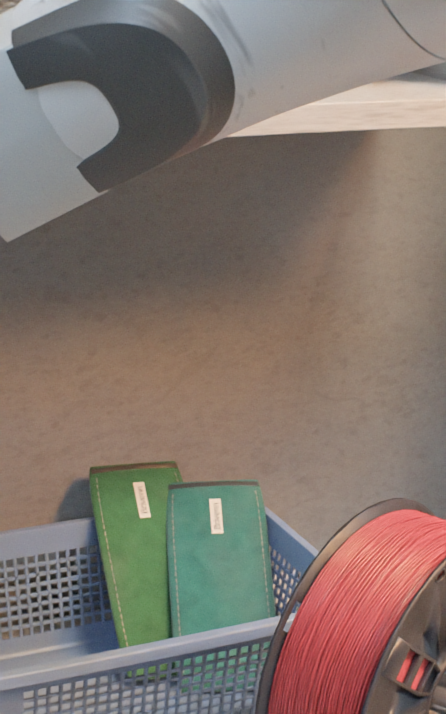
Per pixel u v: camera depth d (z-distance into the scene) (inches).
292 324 45.69
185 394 44.68
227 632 36.36
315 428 47.31
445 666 30.42
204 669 36.93
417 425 49.24
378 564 29.93
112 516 42.65
